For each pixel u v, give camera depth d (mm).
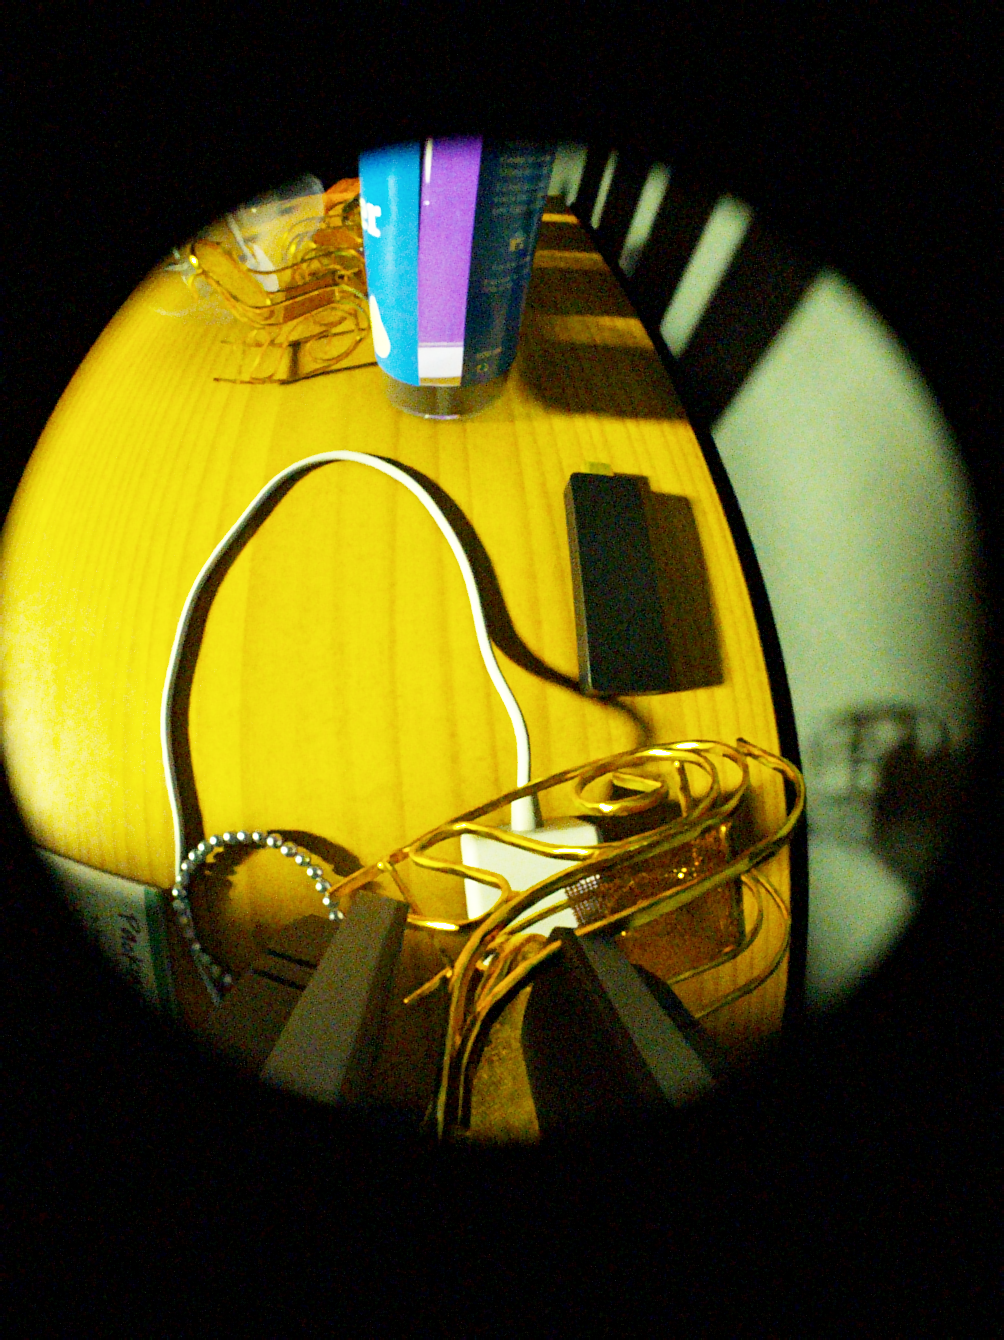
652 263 227
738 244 144
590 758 151
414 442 181
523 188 85
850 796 134
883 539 117
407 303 124
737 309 165
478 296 122
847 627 139
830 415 130
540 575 169
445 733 148
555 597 167
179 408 177
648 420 202
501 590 165
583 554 159
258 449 173
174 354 190
